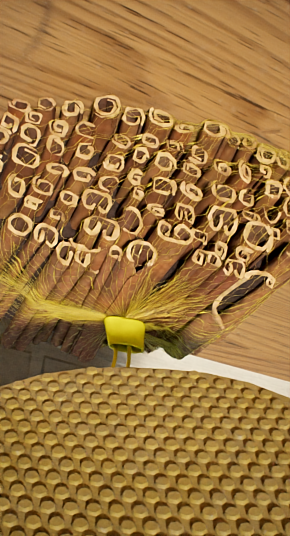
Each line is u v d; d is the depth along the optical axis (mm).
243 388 160
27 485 123
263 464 132
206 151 244
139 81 226
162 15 201
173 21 202
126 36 209
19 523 113
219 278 219
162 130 234
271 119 237
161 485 124
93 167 240
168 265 226
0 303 246
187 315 245
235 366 430
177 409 149
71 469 128
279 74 218
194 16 200
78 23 206
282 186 242
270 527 114
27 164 222
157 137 237
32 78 228
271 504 121
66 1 198
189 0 195
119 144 227
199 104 233
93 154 243
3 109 242
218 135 237
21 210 210
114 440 137
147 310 246
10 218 205
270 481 126
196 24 203
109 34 209
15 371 367
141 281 217
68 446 135
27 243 211
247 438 140
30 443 135
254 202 245
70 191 224
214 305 236
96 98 231
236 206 235
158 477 126
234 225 225
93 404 150
